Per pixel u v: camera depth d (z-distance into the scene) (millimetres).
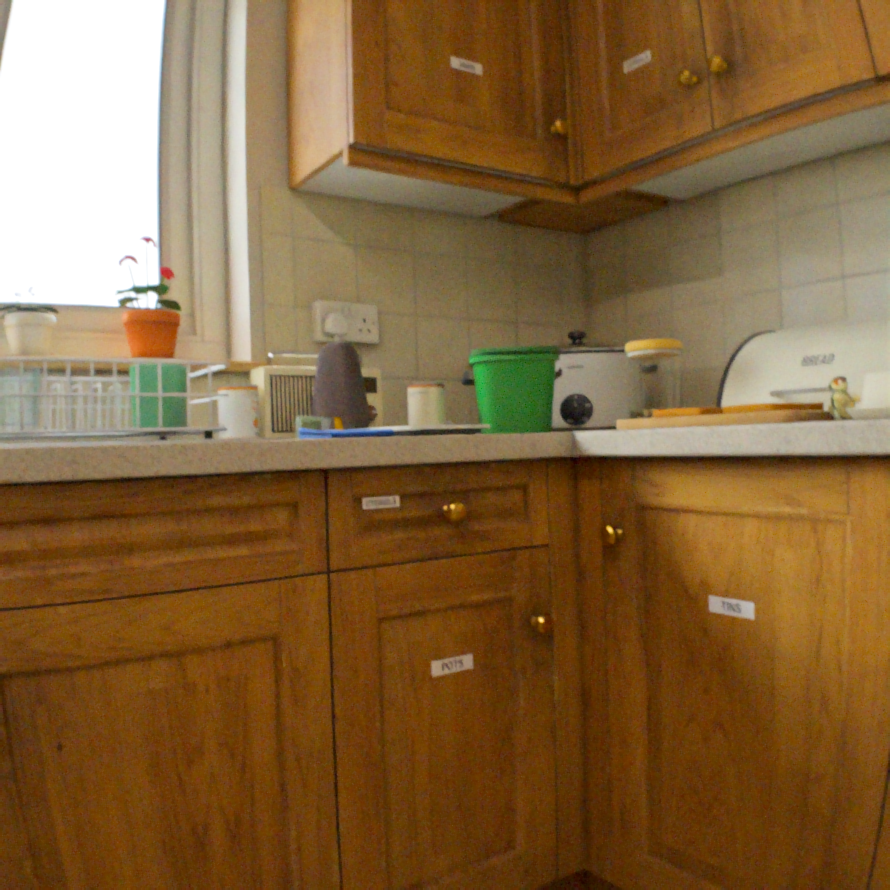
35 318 1441
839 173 1546
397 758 1179
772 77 1317
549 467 1335
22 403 1026
